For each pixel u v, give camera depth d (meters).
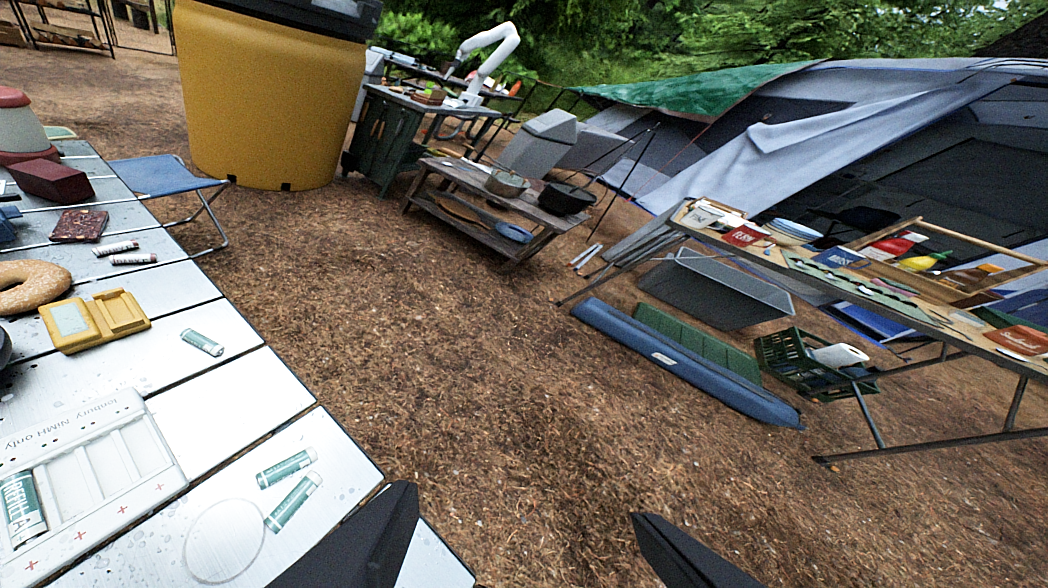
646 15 8.918
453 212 1.844
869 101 2.428
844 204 3.934
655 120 3.722
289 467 0.254
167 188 1.046
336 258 1.551
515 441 0.996
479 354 1.256
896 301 0.991
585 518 0.862
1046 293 1.972
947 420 1.606
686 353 1.374
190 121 1.749
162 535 0.216
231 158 1.770
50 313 0.303
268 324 1.144
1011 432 0.891
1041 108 2.718
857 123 2.407
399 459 0.877
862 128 2.385
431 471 0.871
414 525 0.067
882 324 2.159
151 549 0.210
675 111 3.339
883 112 2.348
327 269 1.468
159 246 0.443
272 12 1.242
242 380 0.316
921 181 3.488
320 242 1.630
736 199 2.904
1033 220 2.959
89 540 0.193
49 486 0.212
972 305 1.071
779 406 1.235
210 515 0.230
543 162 2.776
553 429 1.060
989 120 3.107
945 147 3.360
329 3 1.282
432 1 7.747
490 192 1.616
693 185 3.219
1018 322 1.055
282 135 1.665
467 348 1.267
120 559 0.204
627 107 4.021
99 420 0.243
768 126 2.813
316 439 0.287
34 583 0.180
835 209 4.002
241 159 1.764
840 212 3.804
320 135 1.766
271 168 1.819
